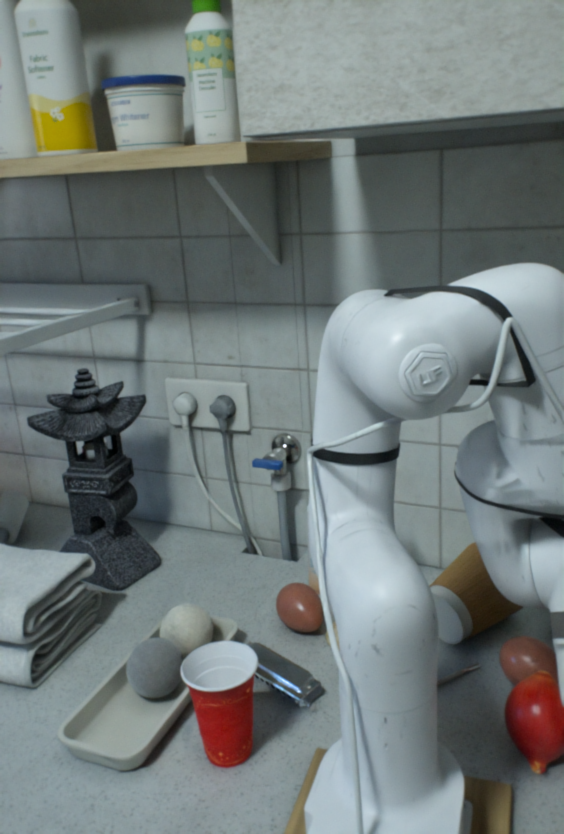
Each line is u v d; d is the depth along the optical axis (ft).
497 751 2.634
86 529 3.903
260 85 2.361
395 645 1.881
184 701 2.891
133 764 2.632
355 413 2.147
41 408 4.592
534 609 3.419
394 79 2.192
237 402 3.952
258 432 3.996
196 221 3.761
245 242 3.684
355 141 3.339
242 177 3.239
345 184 3.393
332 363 2.068
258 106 2.384
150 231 3.889
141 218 3.887
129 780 2.613
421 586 1.928
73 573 3.367
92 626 3.484
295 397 3.836
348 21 2.196
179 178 3.727
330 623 2.018
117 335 4.183
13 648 3.115
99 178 3.917
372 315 1.820
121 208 3.918
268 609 3.543
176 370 4.092
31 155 3.562
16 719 2.943
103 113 3.817
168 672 2.898
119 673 3.036
